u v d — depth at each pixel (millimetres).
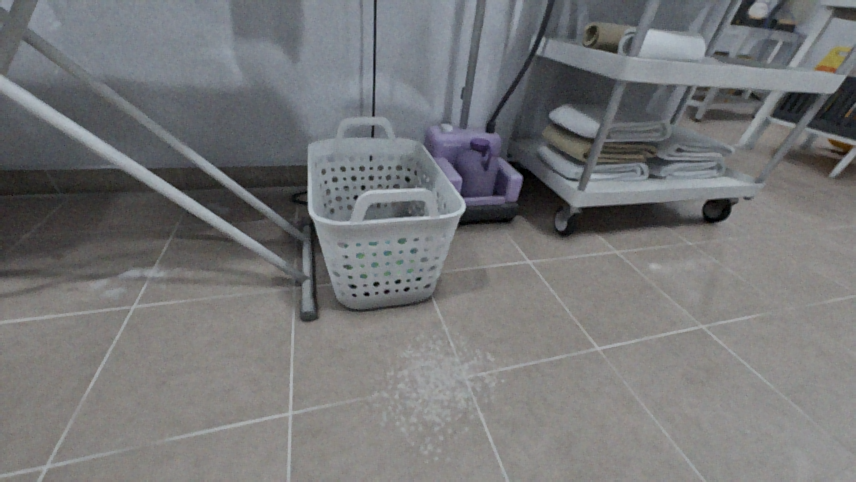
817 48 3712
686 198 1140
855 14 1945
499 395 659
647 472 574
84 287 762
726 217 1308
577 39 1219
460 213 679
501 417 624
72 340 656
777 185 1797
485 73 1198
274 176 1190
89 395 578
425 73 1142
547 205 1328
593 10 1176
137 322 703
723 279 1052
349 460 540
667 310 909
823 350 851
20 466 490
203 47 937
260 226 1018
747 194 1224
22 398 564
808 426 678
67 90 911
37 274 779
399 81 1133
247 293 800
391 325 769
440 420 607
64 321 687
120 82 931
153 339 675
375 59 1017
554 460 573
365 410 607
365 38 1033
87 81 616
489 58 1172
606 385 702
